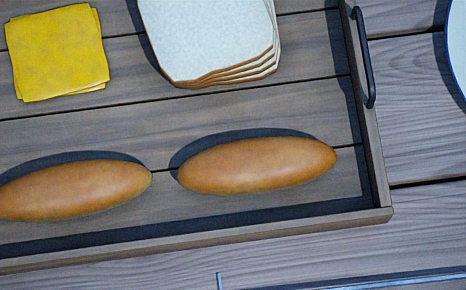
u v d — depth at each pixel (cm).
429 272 107.4
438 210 108.9
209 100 111.0
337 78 111.5
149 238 103.9
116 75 111.7
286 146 105.2
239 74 109.0
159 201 108.4
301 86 111.3
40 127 110.3
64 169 104.8
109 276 107.4
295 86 111.3
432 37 113.5
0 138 110.0
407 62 112.8
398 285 105.4
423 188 109.5
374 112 106.8
